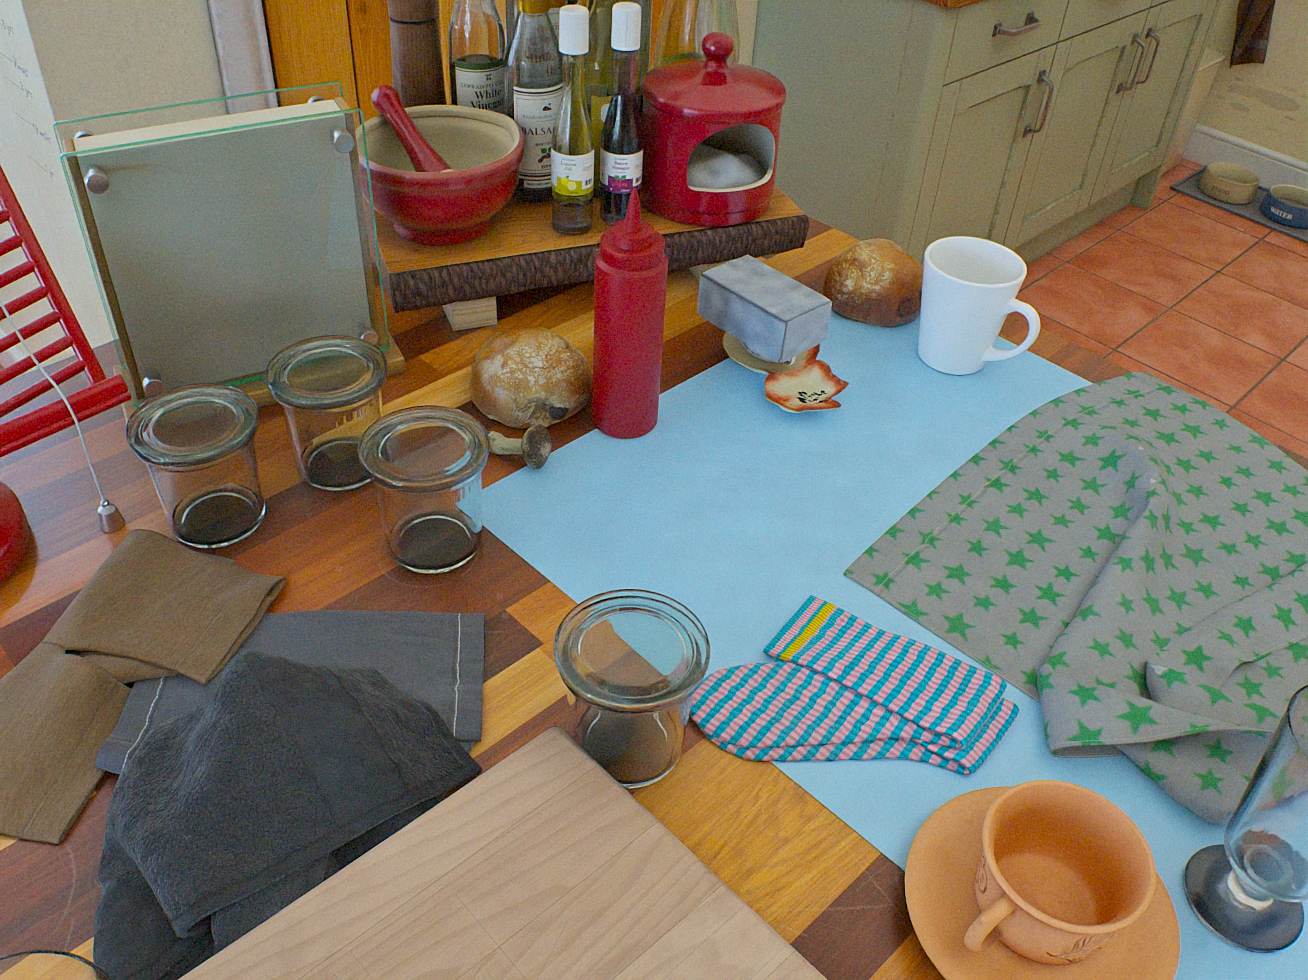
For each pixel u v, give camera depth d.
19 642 0.728
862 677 0.720
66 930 0.580
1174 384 2.667
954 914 0.601
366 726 0.642
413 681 0.714
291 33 1.667
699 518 0.853
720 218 1.047
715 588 0.797
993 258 1.005
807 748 0.690
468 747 0.679
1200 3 2.901
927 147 2.265
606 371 0.881
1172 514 0.865
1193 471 0.923
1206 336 2.844
